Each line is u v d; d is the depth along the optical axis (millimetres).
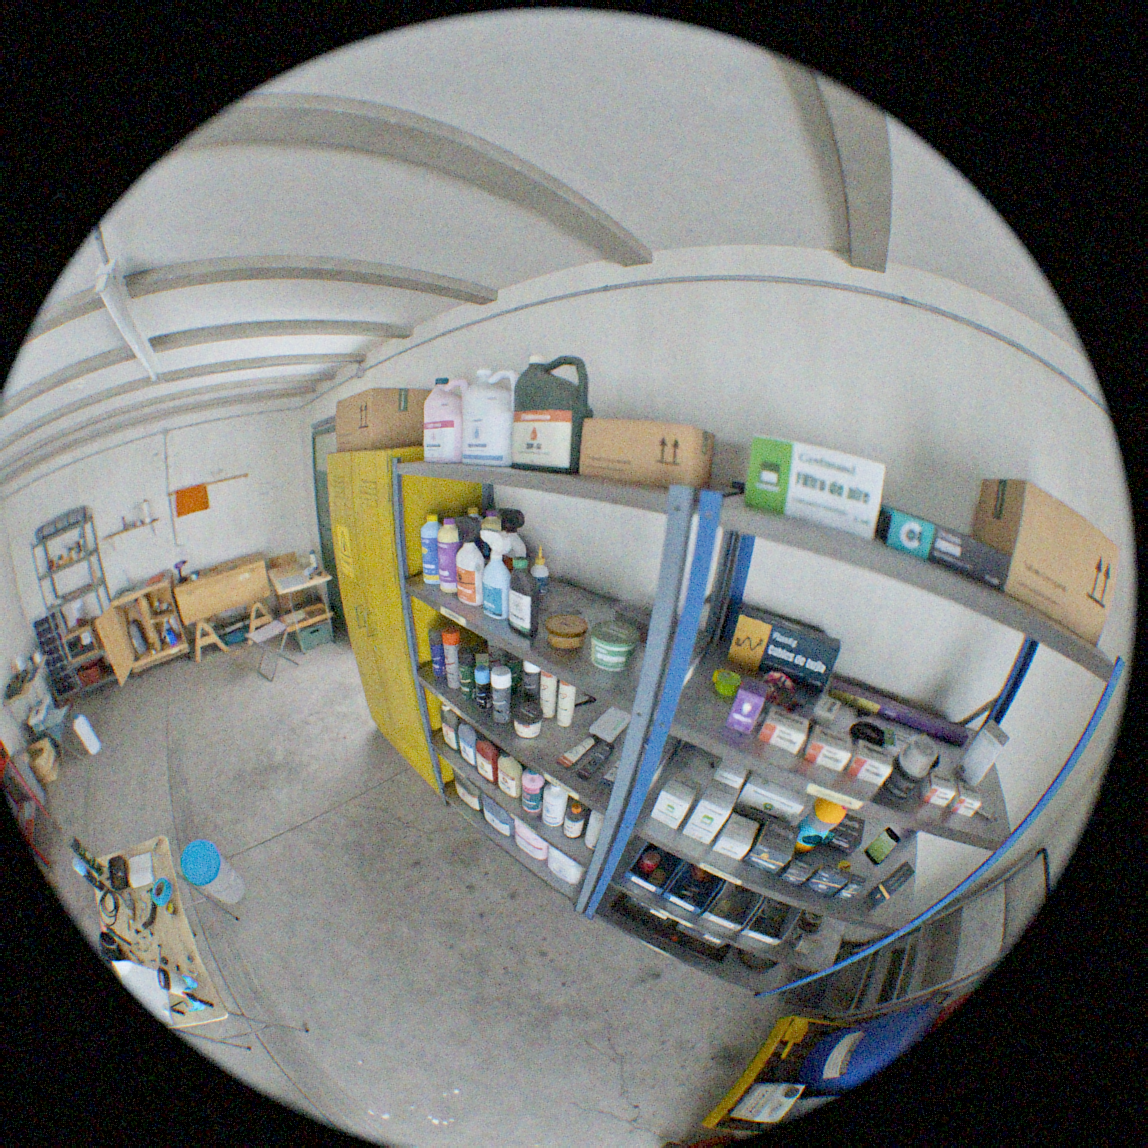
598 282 927
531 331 1156
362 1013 589
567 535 1324
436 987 821
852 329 531
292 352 1567
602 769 1058
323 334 1304
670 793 825
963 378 358
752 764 593
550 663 887
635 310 895
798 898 552
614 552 1215
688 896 911
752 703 629
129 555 2047
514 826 1552
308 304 979
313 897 1084
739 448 856
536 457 832
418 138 239
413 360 1661
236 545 3184
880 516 496
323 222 470
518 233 722
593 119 237
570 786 993
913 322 399
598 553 1258
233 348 1146
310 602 4071
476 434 953
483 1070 443
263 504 3332
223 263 416
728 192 392
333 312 1145
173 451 2223
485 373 937
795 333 640
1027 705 333
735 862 707
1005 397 272
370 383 2032
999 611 240
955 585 297
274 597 3735
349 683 2755
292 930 863
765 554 891
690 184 402
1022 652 357
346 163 272
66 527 1117
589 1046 588
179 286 368
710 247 665
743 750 609
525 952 1053
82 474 1267
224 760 1681
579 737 1190
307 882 1152
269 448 3176
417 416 1528
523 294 1119
